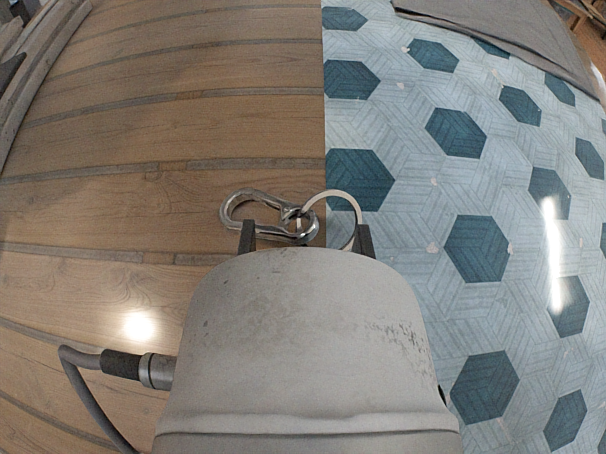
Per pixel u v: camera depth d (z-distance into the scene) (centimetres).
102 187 15.6
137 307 13.5
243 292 8.0
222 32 19.6
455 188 15.5
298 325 7.1
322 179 15.6
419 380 6.7
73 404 11.7
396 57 18.7
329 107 17.0
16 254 14.2
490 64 19.0
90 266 14.1
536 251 14.4
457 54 19.1
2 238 14.5
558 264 14.1
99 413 8.2
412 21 20.3
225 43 19.2
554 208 15.2
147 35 20.0
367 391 6.0
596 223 15.0
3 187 15.8
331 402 5.7
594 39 147.3
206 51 18.9
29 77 17.4
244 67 18.3
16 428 10.5
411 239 14.6
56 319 13.1
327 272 8.3
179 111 17.2
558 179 15.9
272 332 7.0
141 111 17.3
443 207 15.1
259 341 6.8
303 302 7.6
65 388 11.9
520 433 11.2
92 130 17.0
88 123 17.2
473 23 19.6
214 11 20.7
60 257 14.2
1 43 18.3
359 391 6.0
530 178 15.8
